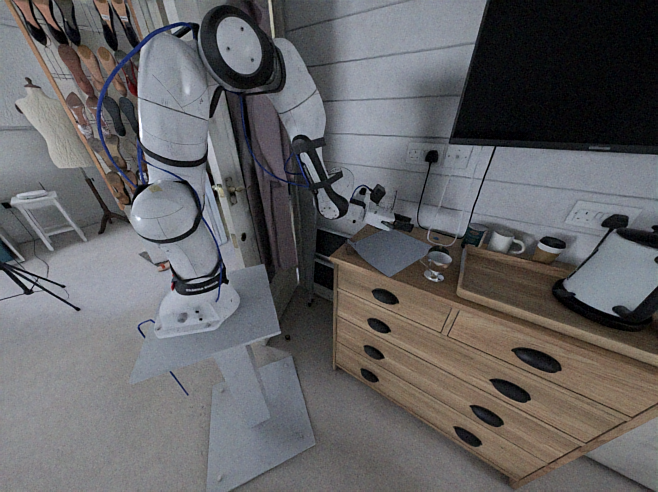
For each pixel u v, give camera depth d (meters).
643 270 0.469
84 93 1.435
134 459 0.907
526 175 0.753
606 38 0.478
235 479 0.850
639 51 0.464
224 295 0.596
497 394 0.682
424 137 0.875
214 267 0.549
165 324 0.559
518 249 0.864
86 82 1.330
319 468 0.886
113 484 0.845
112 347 1.351
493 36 0.566
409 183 0.984
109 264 2.120
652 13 0.438
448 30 0.701
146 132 0.372
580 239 0.750
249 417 0.946
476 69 0.610
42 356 1.298
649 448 0.766
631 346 0.452
